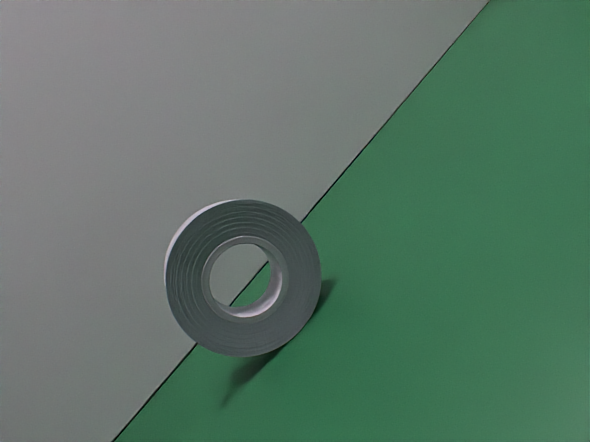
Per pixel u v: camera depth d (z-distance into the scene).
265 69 0.333
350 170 0.347
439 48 0.435
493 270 0.134
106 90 0.274
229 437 0.166
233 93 0.318
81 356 0.250
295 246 0.197
